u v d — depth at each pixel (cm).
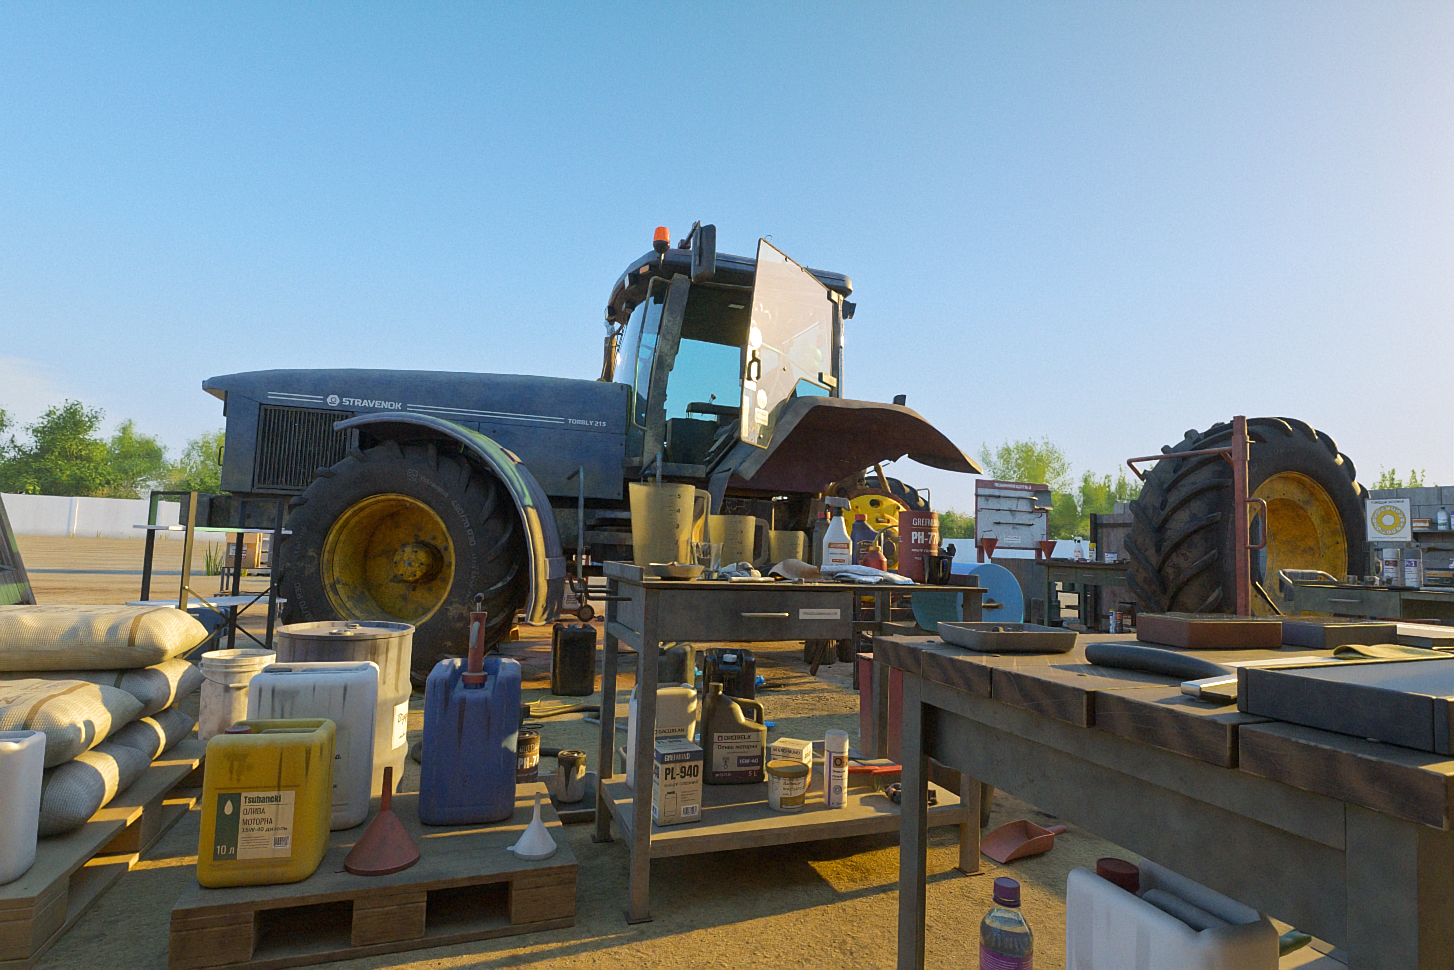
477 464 431.3
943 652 84.3
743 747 216.2
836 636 191.5
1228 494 451.0
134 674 211.3
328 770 162.5
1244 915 71.2
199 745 244.4
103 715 184.3
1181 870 60.9
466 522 403.3
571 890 166.5
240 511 372.5
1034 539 1070.5
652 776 173.2
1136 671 74.4
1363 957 45.5
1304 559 512.6
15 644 198.2
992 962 87.9
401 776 228.2
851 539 247.2
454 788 185.8
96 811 177.6
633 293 574.9
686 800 184.1
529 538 394.8
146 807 191.8
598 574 568.4
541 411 520.2
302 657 209.7
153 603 320.9
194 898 143.2
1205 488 451.4
